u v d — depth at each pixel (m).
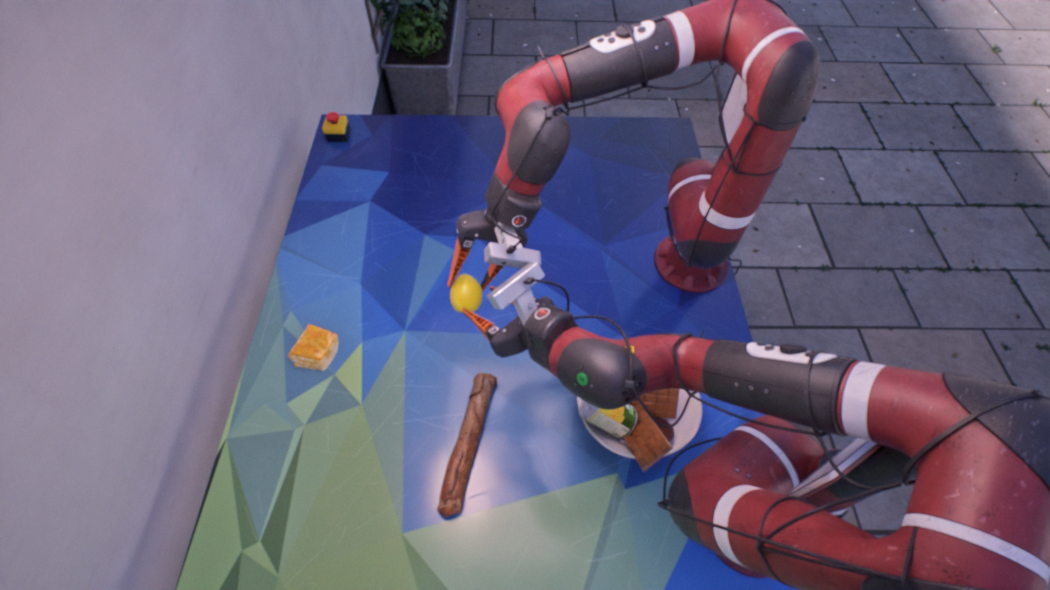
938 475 0.492
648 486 1.179
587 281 1.480
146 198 1.122
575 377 0.727
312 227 1.563
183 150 1.245
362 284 1.456
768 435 0.855
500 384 1.304
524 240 0.947
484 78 3.474
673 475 1.193
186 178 1.257
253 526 1.114
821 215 2.880
